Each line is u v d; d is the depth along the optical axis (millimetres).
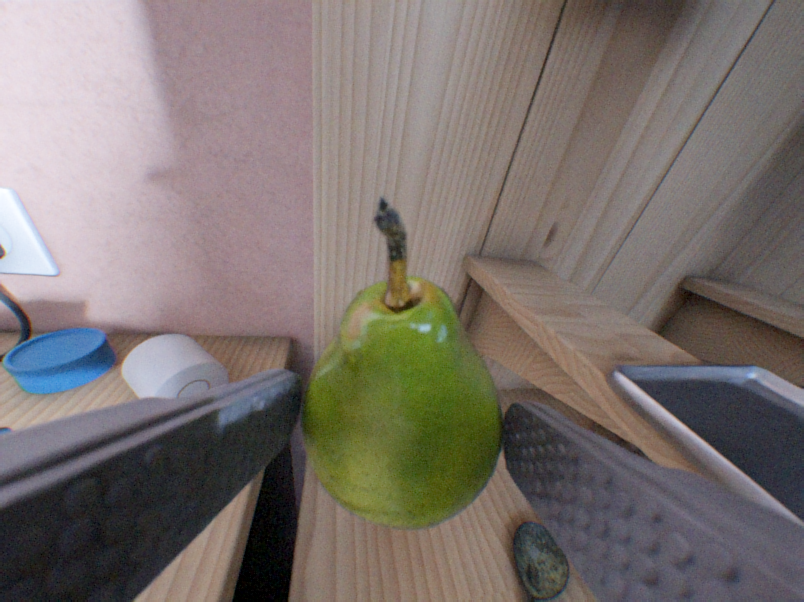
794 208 356
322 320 331
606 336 187
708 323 394
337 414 69
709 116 272
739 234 365
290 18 203
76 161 228
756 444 114
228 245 286
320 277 299
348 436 68
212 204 262
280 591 451
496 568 257
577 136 262
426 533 273
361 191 258
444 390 61
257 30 204
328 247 282
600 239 333
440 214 283
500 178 272
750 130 288
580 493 51
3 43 187
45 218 246
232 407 54
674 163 294
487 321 331
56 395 238
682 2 219
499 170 268
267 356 320
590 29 219
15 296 279
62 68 198
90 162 230
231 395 57
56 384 237
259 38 206
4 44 188
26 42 189
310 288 329
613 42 226
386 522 69
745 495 88
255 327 346
